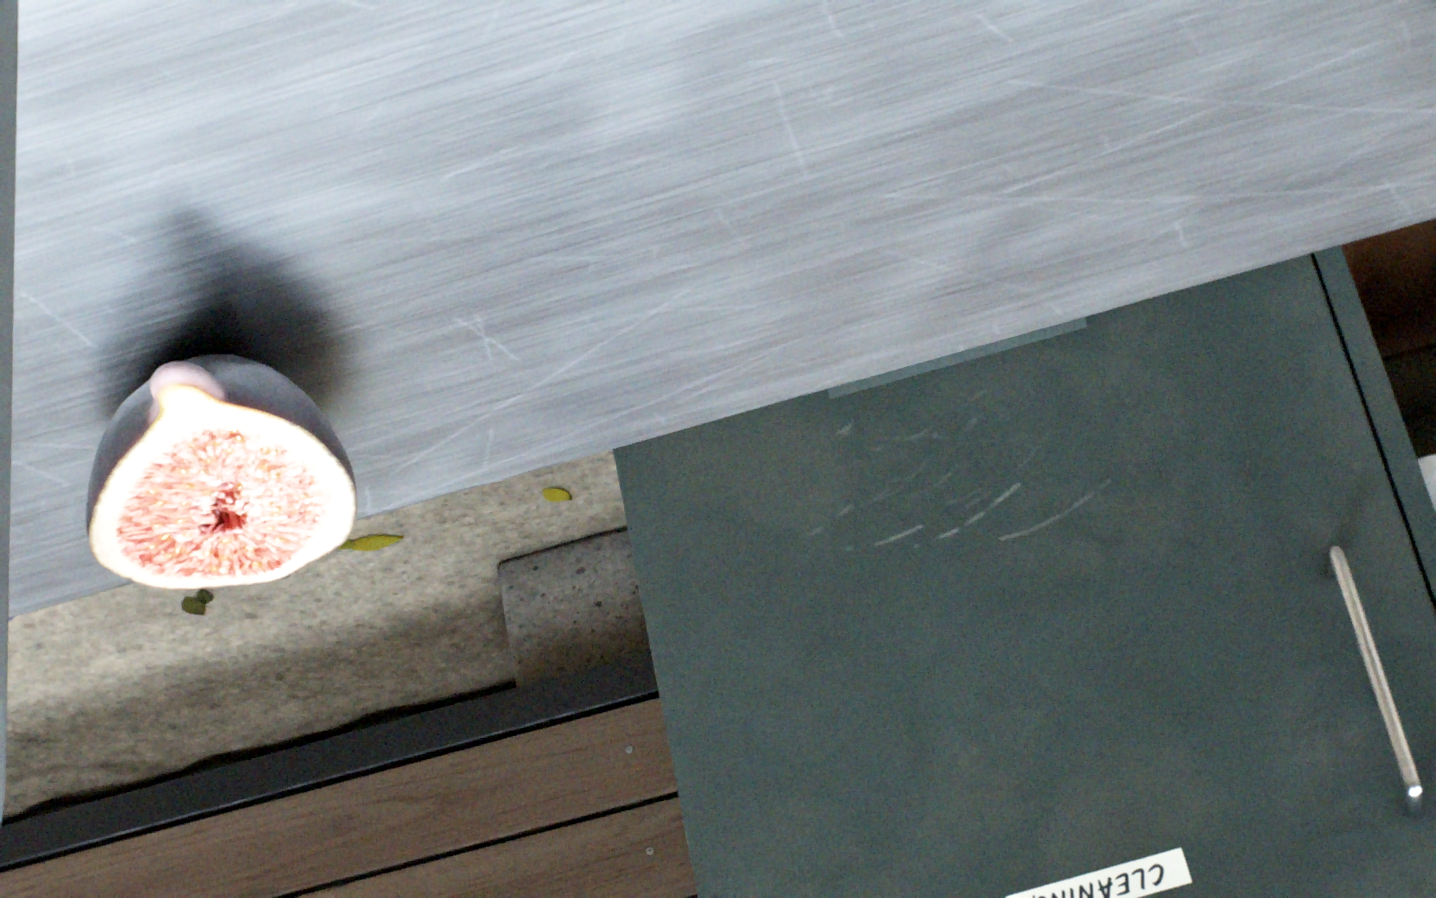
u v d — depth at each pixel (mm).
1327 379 1683
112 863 2422
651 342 446
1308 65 408
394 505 481
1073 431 1710
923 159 412
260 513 428
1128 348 1726
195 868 2399
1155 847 1580
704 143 397
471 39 365
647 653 2379
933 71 391
